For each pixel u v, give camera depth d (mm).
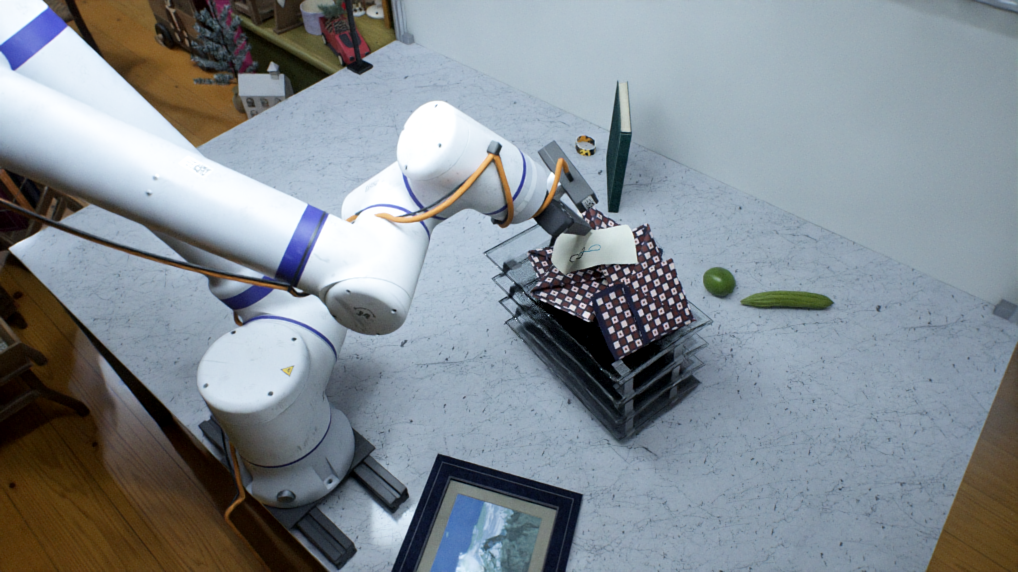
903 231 1468
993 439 2124
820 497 1149
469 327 1397
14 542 1916
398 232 799
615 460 1196
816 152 1491
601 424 1244
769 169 1595
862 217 1512
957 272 1444
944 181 1348
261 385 915
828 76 1374
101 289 1471
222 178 723
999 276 1390
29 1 768
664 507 1138
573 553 1087
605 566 1073
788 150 1533
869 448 1211
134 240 1573
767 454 1203
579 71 1799
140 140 701
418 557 1070
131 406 2212
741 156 1624
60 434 2144
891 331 1388
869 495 1152
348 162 1767
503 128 1866
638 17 1583
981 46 1173
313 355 1003
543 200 892
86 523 1951
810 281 1481
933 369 1325
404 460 1197
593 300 1030
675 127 1702
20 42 754
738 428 1238
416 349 1360
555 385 1301
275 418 928
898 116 1332
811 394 1287
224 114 3325
